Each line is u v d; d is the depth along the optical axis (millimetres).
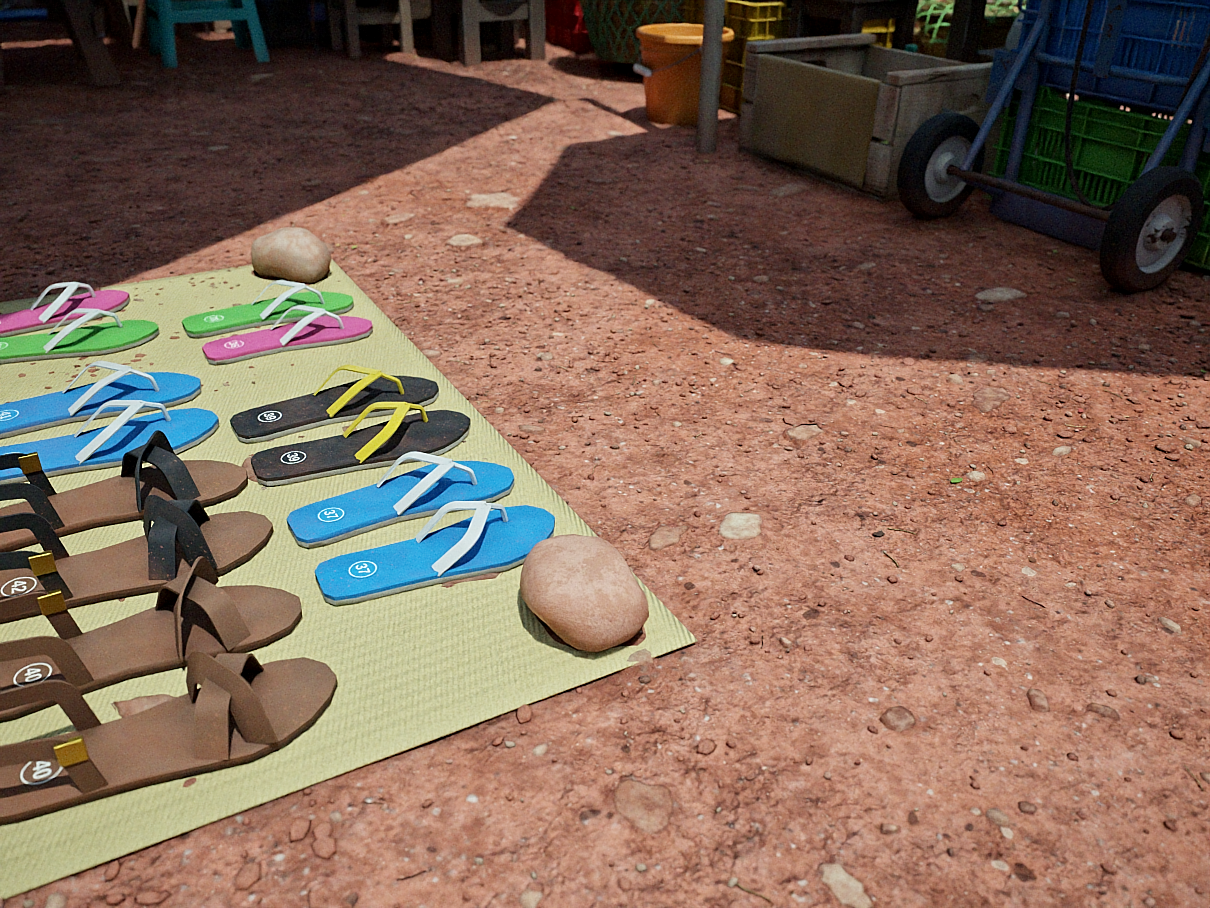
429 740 774
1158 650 880
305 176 2217
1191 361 1407
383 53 3744
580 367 1370
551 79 3289
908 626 908
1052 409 1277
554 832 706
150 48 3601
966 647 883
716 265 1731
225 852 688
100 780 712
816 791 739
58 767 731
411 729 783
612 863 681
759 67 2298
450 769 755
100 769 730
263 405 1255
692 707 815
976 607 930
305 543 986
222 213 1968
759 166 2315
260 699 793
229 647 844
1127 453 1182
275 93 3044
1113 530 1040
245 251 1767
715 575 967
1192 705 819
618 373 1344
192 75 3281
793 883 670
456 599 924
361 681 829
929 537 1027
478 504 983
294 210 1991
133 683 824
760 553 998
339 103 2921
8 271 1658
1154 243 1578
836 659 866
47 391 1282
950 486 1115
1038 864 687
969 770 760
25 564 869
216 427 1196
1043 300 1608
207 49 3776
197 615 882
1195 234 1621
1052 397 1308
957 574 973
